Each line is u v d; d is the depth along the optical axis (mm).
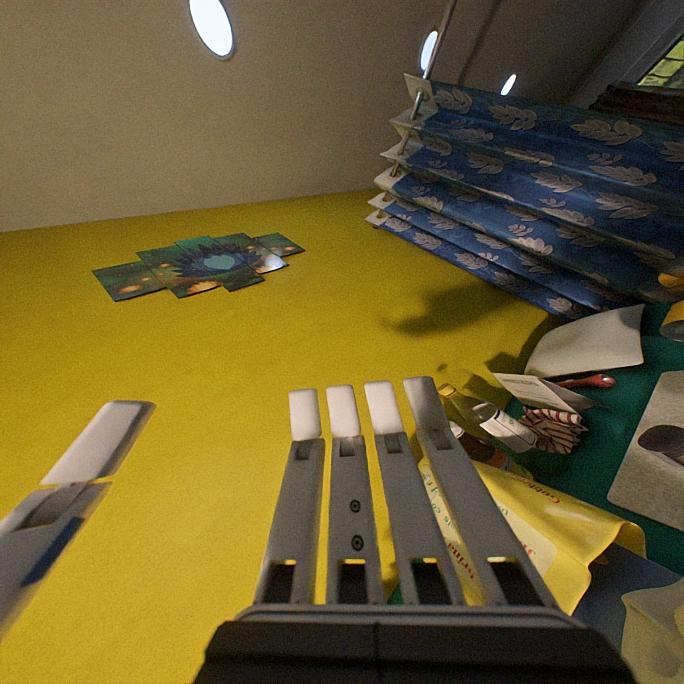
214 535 334
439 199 829
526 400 466
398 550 52
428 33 984
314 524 61
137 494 351
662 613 128
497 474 246
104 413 63
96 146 681
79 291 598
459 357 649
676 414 275
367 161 1381
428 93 664
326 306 707
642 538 162
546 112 533
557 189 657
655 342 410
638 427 291
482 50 1231
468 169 752
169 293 642
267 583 51
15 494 331
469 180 727
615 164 542
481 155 692
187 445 405
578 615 152
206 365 513
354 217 1214
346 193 1456
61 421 400
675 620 120
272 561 54
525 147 609
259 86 795
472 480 63
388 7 833
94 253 706
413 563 52
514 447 326
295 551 54
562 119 531
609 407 345
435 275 937
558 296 842
